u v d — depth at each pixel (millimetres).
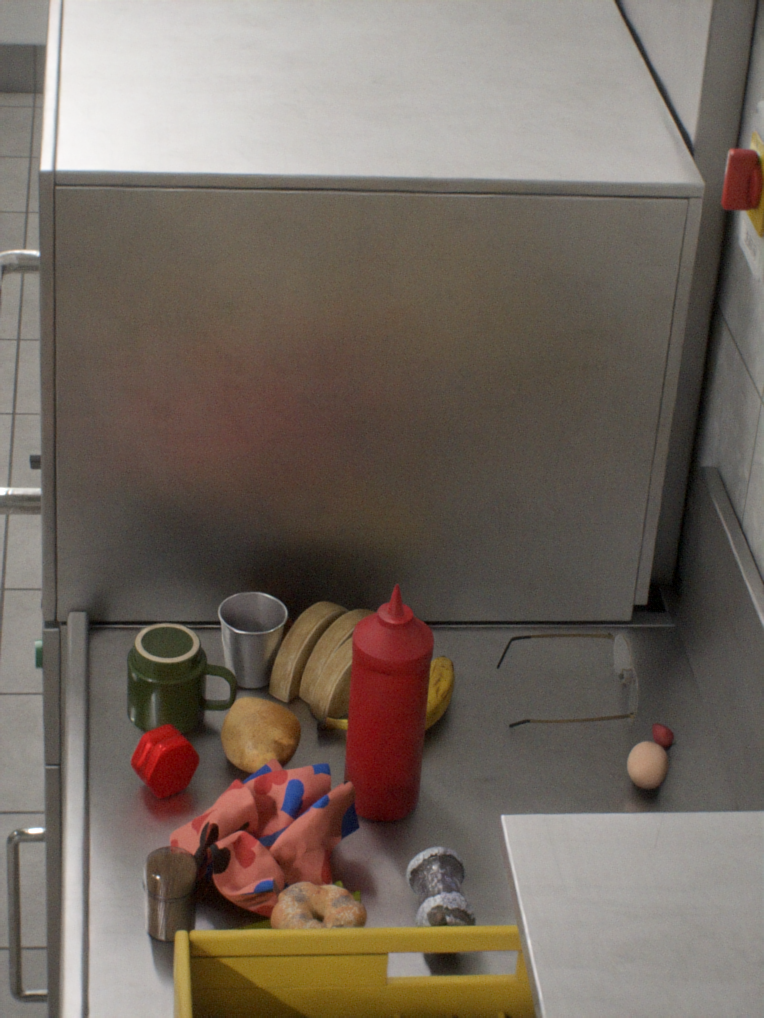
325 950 2057
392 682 2258
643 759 2389
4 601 4149
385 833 2328
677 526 2707
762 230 2163
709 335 2590
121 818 2319
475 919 2180
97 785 2358
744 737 2375
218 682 2516
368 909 2234
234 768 2396
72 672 2474
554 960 1712
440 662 2515
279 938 2045
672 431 2643
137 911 2209
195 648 2418
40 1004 3333
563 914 1755
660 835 1839
